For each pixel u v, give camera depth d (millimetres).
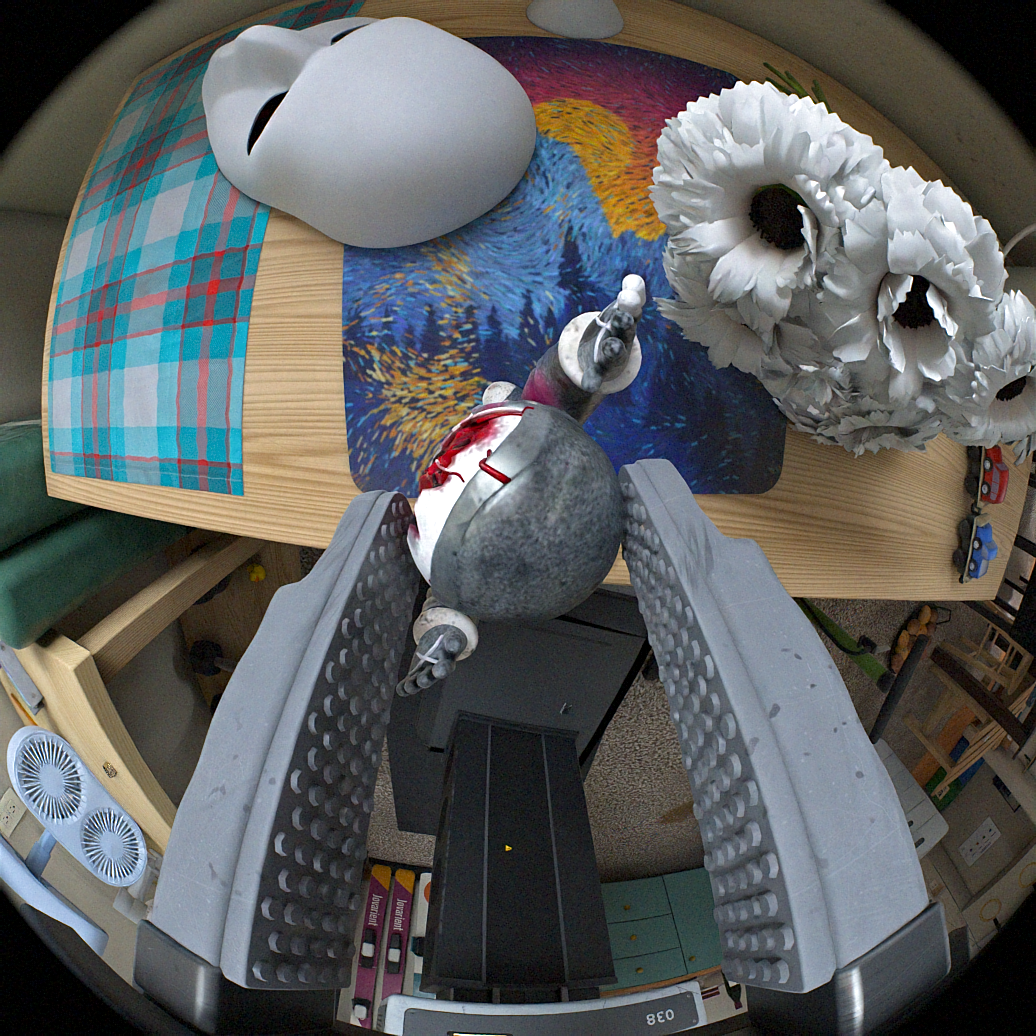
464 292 176
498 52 123
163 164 123
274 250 163
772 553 228
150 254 149
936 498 221
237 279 165
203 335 174
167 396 183
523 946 399
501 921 442
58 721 233
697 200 73
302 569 1086
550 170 155
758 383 192
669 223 87
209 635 907
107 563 298
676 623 57
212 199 144
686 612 50
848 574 237
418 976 1055
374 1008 826
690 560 57
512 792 730
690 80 127
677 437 201
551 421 74
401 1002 171
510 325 182
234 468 200
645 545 73
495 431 71
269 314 175
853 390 126
